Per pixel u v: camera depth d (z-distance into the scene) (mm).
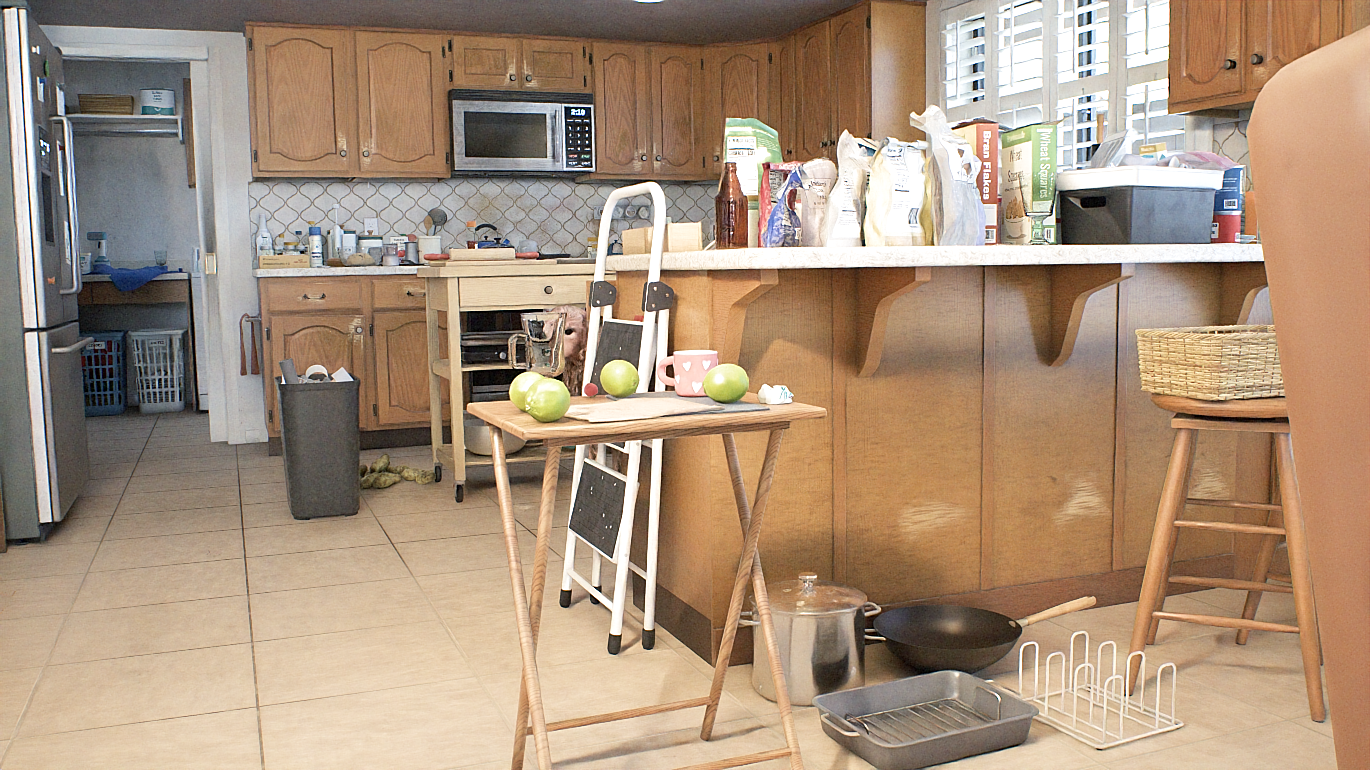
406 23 5847
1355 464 567
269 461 5535
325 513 4209
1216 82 3571
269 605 3113
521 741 1981
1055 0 4656
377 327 5731
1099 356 2892
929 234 2590
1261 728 2164
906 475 2714
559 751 2138
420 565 3520
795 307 2567
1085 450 2903
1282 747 2076
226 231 5998
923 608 2692
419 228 6370
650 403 1824
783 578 2619
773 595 2388
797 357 2580
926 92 5618
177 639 2826
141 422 7115
